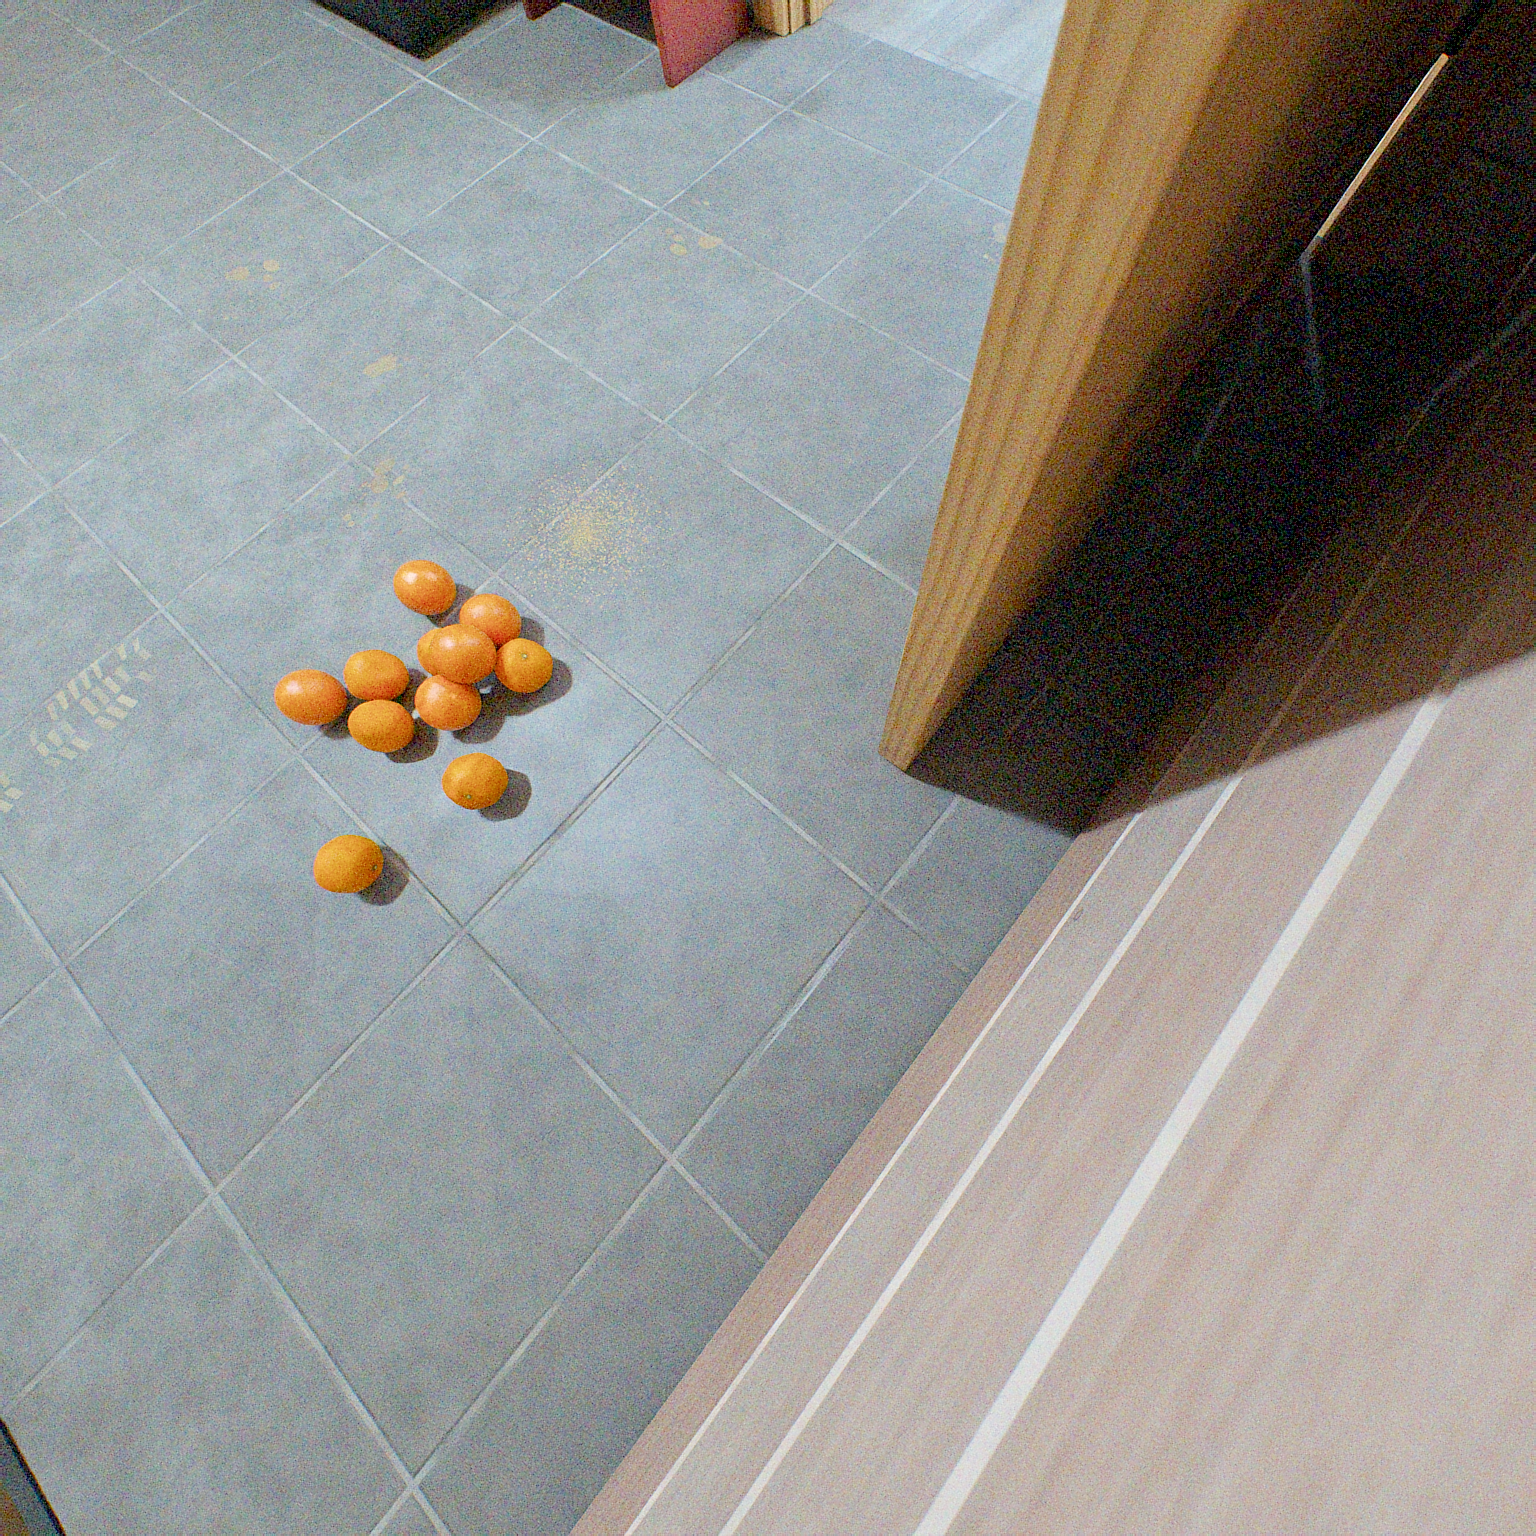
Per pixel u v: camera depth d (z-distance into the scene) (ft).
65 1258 1.730
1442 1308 0.352
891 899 1.909
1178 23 0.367
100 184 3.291
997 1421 0.586
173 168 3.299
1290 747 1.038
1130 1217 0.626
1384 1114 0.460
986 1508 0.522
